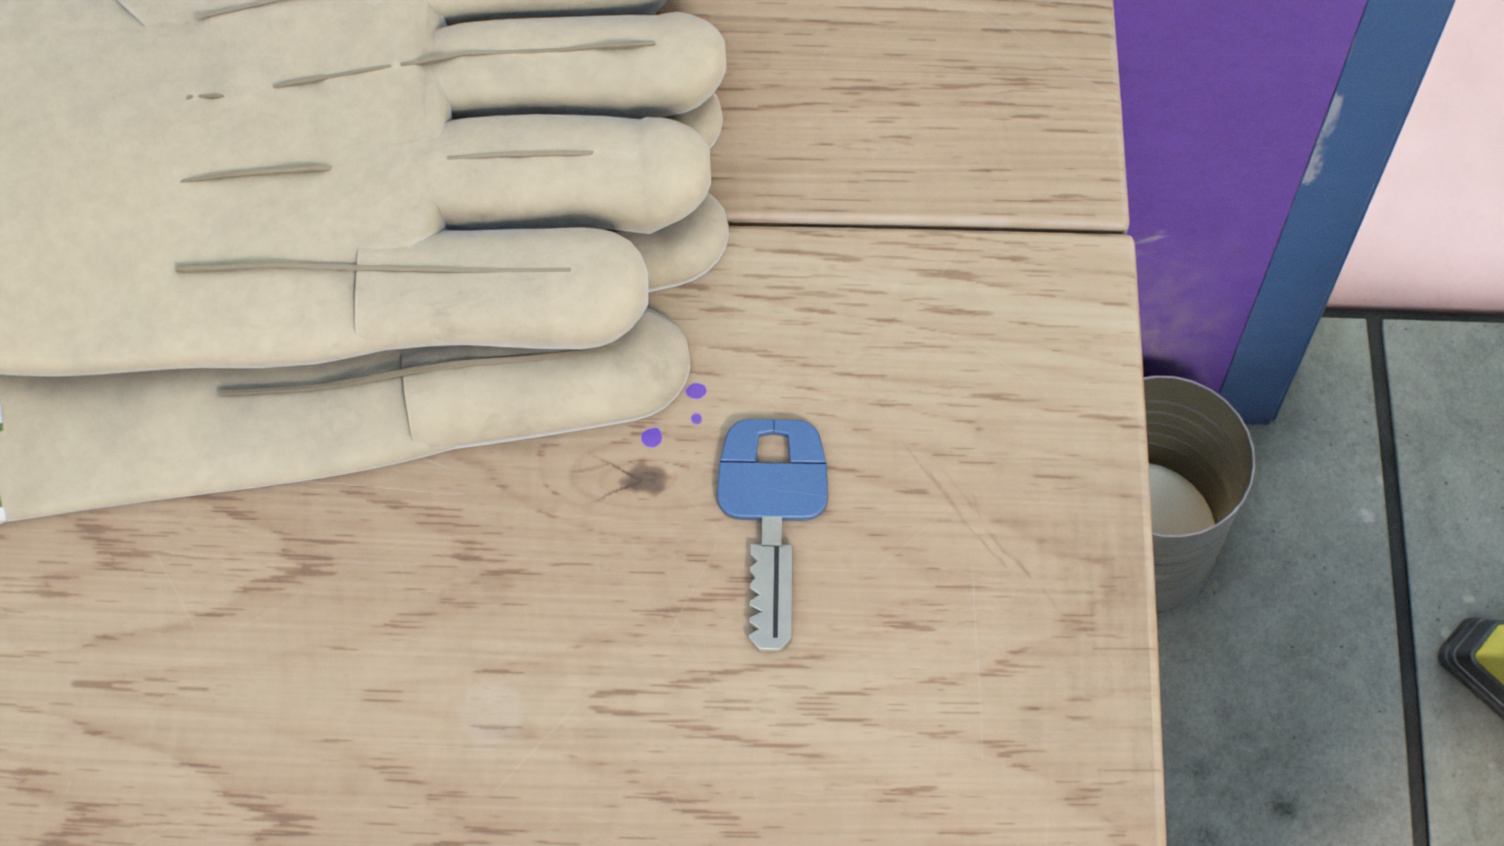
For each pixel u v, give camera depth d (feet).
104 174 1.603
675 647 1.548
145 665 1.535
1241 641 4.494
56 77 1.638
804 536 1.584
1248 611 4.521
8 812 1.487
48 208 1.592
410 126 1.623
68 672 1.531
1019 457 1.612
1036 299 1.666
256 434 1.591
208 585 1.561
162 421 1.593
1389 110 3.641
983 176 1.709
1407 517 4.612
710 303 1.660
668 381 1.615
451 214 1.604
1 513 1.571
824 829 1.496
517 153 1.612
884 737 1.524
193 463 1.587
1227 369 4.482
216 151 1.613
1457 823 4.335
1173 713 4.428
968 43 1.760
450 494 1.593
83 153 1.609
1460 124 5.025
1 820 1.484
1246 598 4.533
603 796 1.503
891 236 1.686
